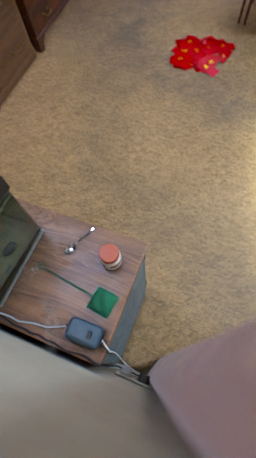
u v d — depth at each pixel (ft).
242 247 6.086
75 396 1.651
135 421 1.656
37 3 8.013
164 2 9.414
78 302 3.358
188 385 1.092
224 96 7.709
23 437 0.852
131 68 8.318
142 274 4.354
